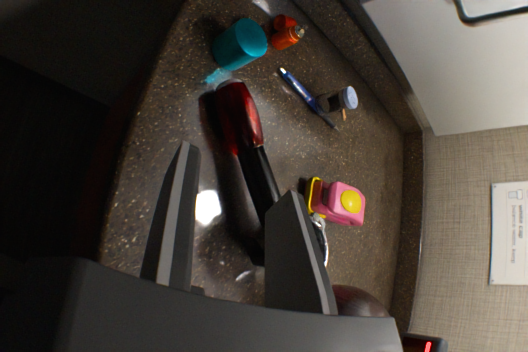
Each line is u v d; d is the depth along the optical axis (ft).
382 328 0.225
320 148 1.191
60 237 2.439
